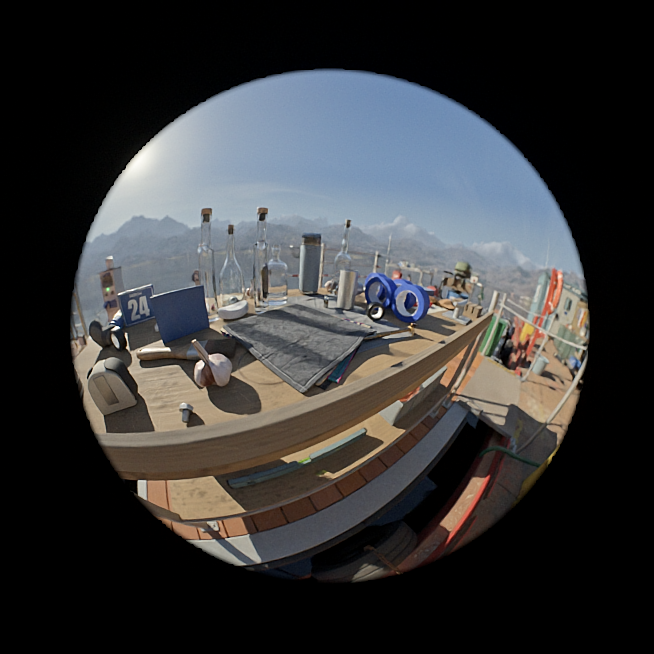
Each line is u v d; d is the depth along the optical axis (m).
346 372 0.263
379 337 0.367
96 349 0.162
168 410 0.139
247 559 0.190
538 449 0.452
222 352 0.251
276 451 0.136
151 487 0.294
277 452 0.137
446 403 1.106
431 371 0.278
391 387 0.199
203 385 0.180
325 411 0.144
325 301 0.533
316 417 0.141
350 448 0.609
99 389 0.074
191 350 0.234
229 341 0.282
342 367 0.267
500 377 1.389
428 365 0.250
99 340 0.162
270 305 0.525
